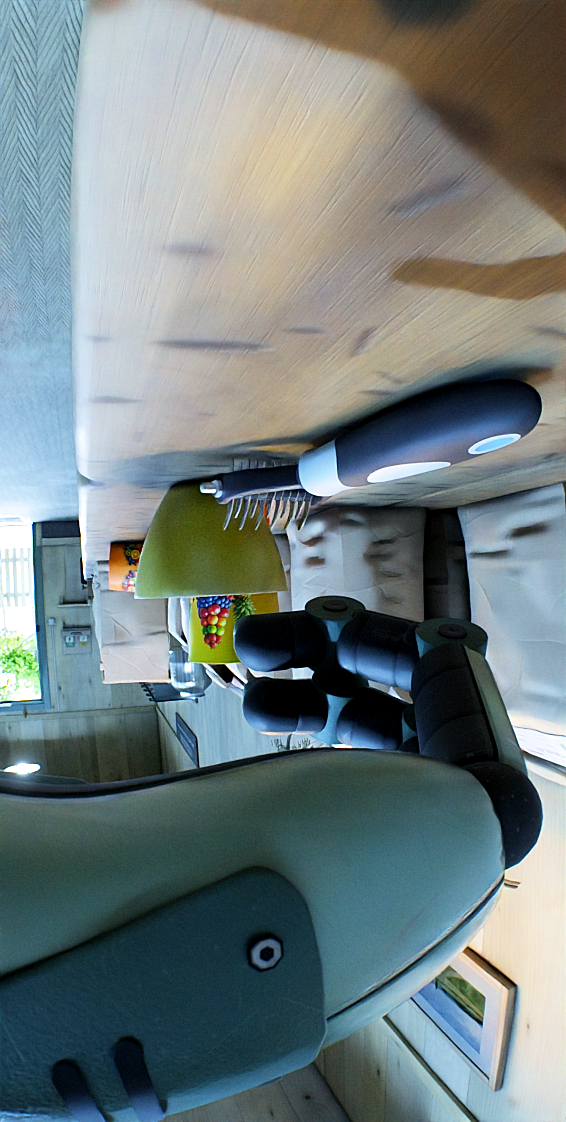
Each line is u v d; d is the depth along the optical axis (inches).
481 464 13.76
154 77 2.35
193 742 181.93
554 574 17.19
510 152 2.97
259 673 33.91
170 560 13.90
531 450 12.19
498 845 2.43
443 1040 49.54
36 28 24.46
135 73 2.30
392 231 3.98
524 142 2.86
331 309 5.37
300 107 2.66
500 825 2.48
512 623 18.89
